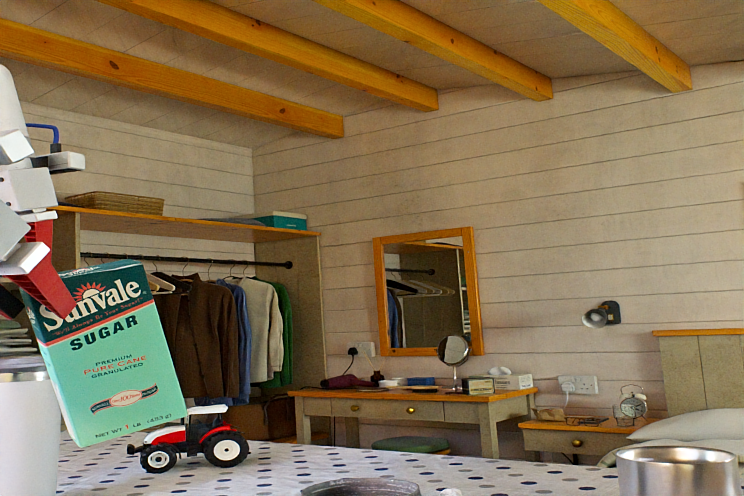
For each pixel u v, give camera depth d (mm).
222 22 2669
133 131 3825
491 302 3483
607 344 3158
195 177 4092
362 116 3999
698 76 3036
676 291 3017
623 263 3147
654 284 3068
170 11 2493
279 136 4292
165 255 3864
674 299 3019
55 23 2741
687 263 3006
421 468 924
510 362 3402
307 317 4076
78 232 2989
